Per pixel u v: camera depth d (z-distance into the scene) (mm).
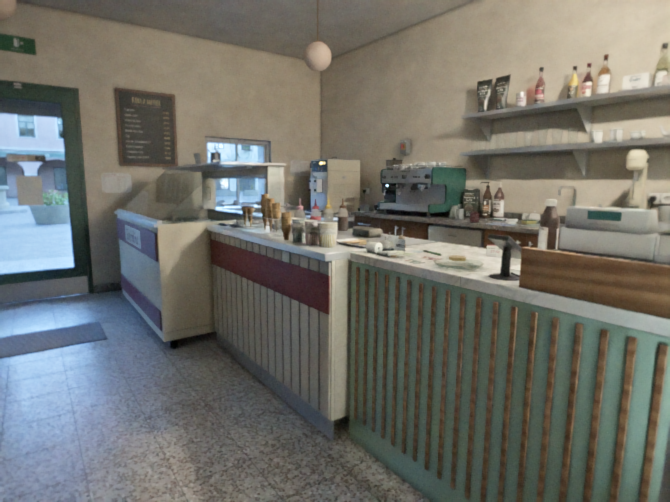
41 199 4250
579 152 3157
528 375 1234
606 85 2947
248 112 5404
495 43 3764
